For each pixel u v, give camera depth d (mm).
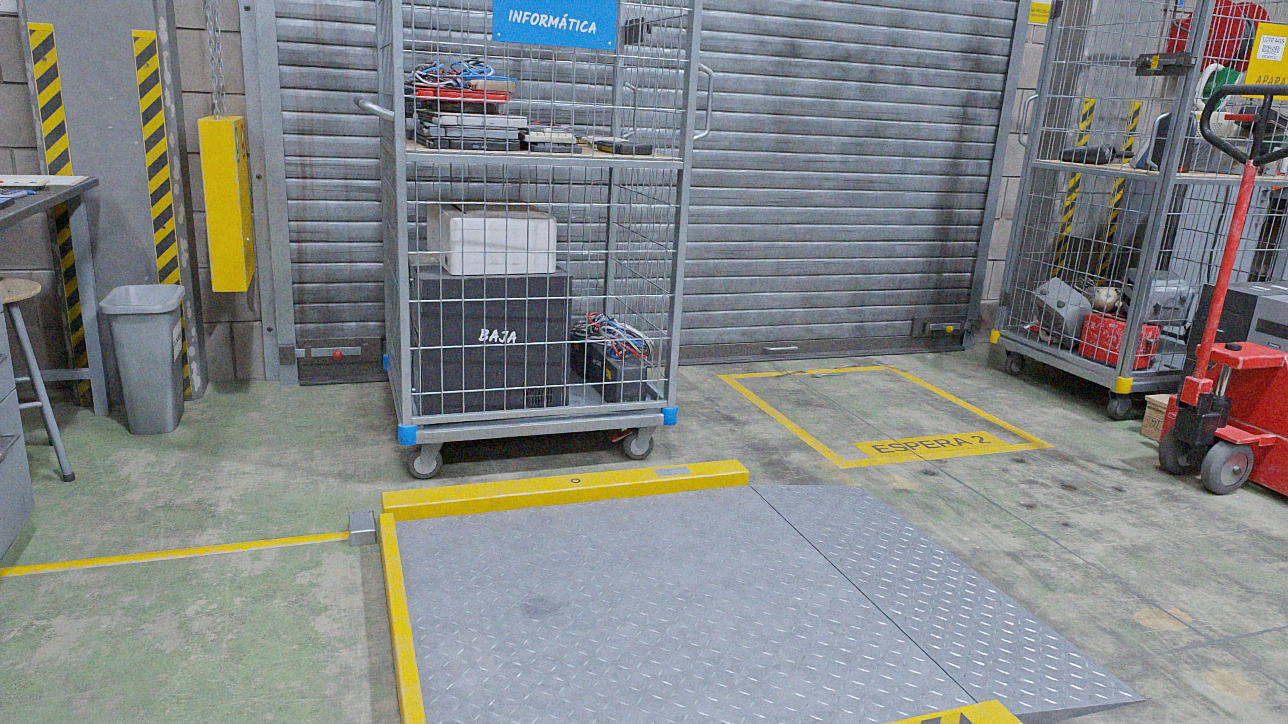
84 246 2657
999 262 4234
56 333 2976
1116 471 2824
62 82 2602
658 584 1931
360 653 1712
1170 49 4170
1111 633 1922
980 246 4055
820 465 2739
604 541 2105
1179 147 2945
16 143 2781
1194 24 2863
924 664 1703
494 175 3243
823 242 3800
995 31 3774
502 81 2337
